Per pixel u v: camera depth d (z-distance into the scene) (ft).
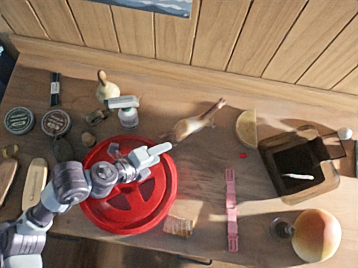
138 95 3.686
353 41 2.696
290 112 3.727
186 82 3.771
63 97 3.628
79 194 2.351
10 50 3.899
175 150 3.511
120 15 2.893
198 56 3.321
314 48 2.873
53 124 3.418
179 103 3.684
